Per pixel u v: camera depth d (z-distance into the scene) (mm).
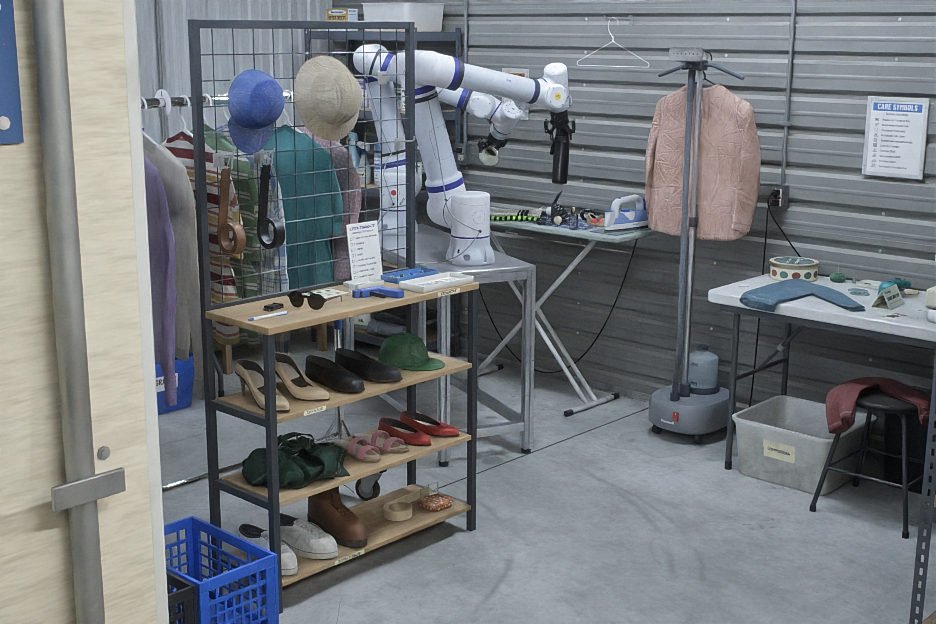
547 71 5168
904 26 4719
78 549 777
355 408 5723
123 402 805
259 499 3674
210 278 3695
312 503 4070
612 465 4997
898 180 4851
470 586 3909
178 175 3721
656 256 5703
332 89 3728
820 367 5199
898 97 4771
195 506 4546
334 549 3858
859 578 3982
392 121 5748
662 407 5260
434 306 6750
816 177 5070
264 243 3787
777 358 5335
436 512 4244
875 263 4957
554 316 6164
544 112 6015
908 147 4780
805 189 5112
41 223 742
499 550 4179
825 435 5022
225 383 6111
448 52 6375
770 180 5216
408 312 4368
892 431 4723
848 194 4987
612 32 5642
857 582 3953
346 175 4211
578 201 5939
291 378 3824
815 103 5019
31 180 733
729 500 4633
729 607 3777
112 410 800
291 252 4345
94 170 763
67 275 736
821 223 5089
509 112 5653
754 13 5143
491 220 5752
